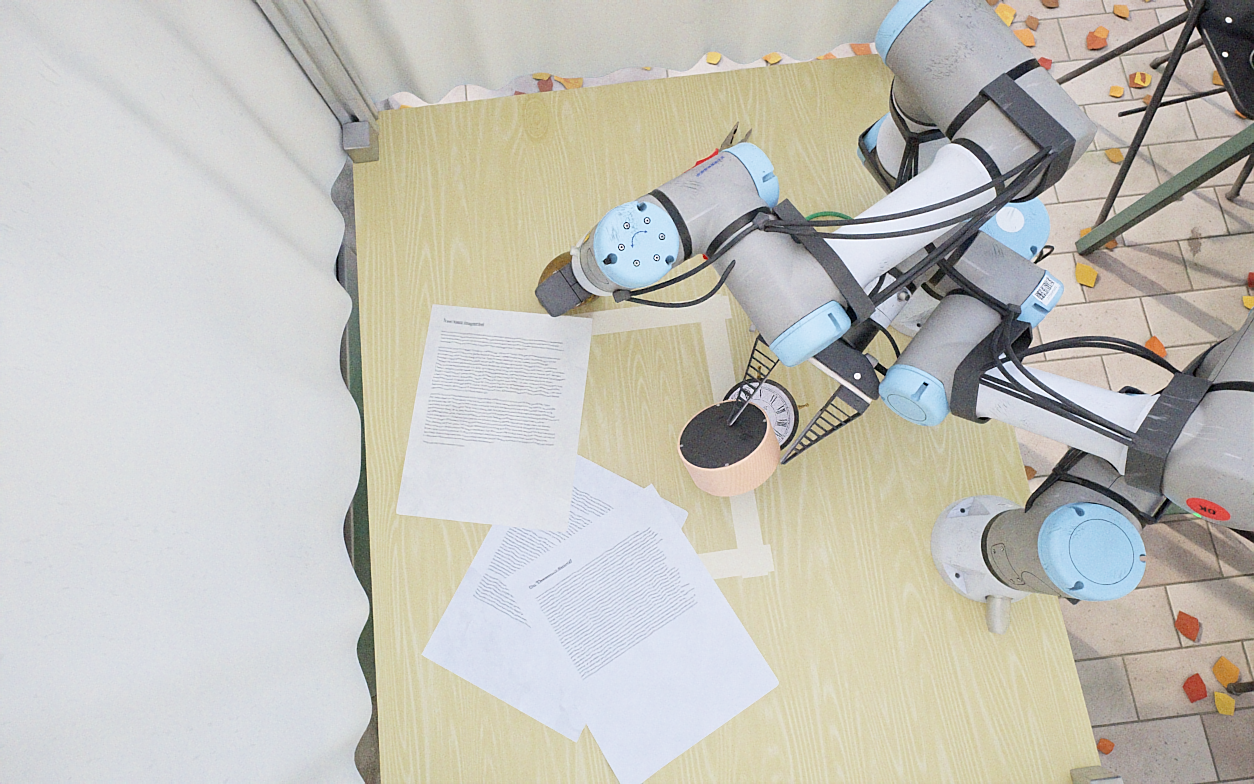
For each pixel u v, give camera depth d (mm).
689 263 883
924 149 631
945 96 494
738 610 788
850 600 790
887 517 811
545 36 874
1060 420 494
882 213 492
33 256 392
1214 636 1603
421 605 791
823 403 842
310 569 699
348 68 830
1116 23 1972
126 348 449
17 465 368
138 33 518
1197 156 1878
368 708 757
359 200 904
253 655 548
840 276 485
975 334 565
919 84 508
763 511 813
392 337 862
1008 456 826
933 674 772
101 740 398
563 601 790
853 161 914
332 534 779
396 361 855
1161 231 1829
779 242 501
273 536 647
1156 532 1656
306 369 739
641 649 779
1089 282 1794
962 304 577
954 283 598
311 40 747
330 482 747
